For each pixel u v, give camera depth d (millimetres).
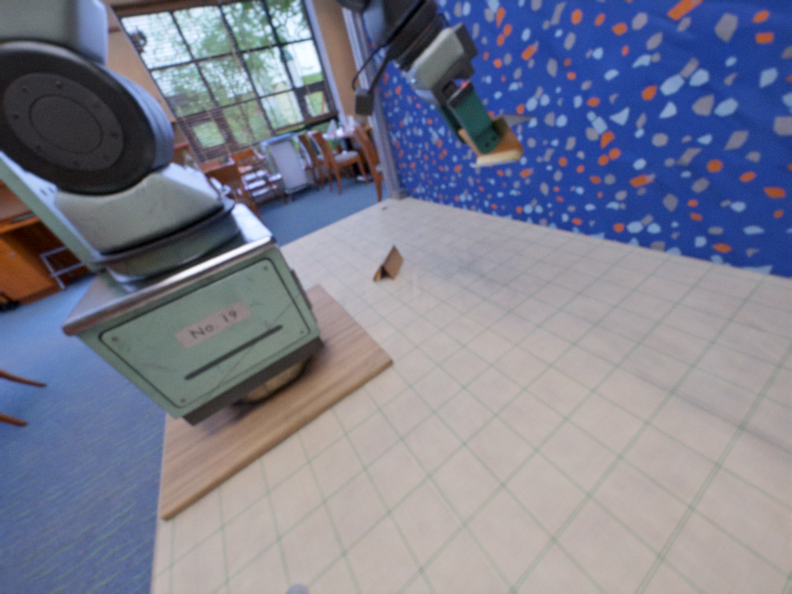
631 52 435
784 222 394
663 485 267
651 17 403
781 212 392
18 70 223
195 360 334
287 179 4811
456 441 343
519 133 639
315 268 817
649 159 478
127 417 1605
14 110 230
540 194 668
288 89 5008
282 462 374
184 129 4409
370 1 298
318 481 344
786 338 348
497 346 442
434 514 291
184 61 4118
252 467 378
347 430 388
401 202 1106
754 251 430
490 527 272
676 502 256
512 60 578
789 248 401
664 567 228
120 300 279
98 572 1011
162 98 4045
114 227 279
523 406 357
